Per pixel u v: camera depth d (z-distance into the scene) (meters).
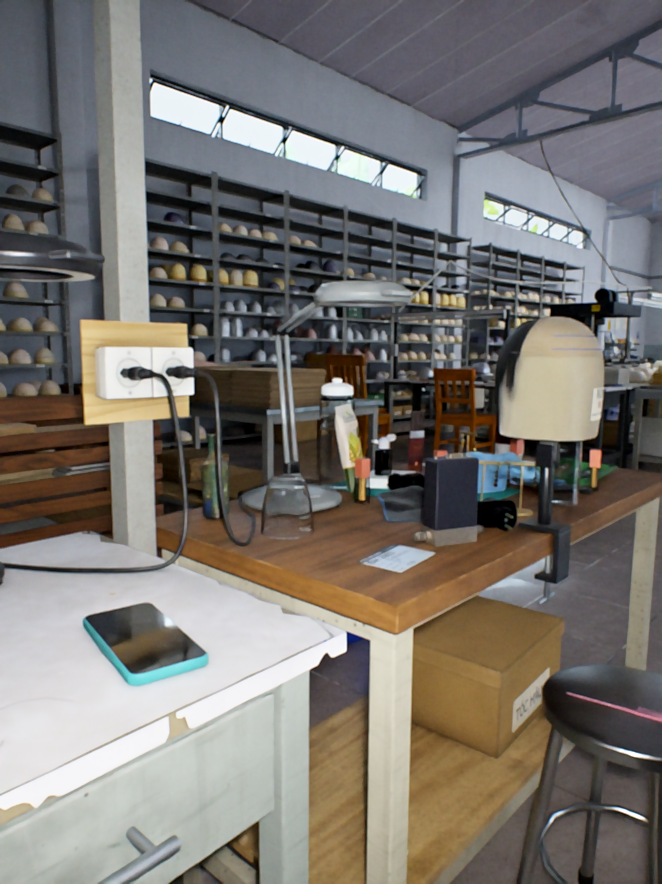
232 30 7.316
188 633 0.679
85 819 0.512
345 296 0.956
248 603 0.760
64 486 2.046
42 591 0.794
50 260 0.587
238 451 6.658
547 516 1.080
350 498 1.303
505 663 1.381
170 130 6.865
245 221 7.578
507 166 12.096
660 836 0.924
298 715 0.681
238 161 7.554
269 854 0.701
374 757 0.842
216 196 7.376
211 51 7.141
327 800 1.246
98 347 0.944
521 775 1.323
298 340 7.783
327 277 8.477
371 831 0.858
